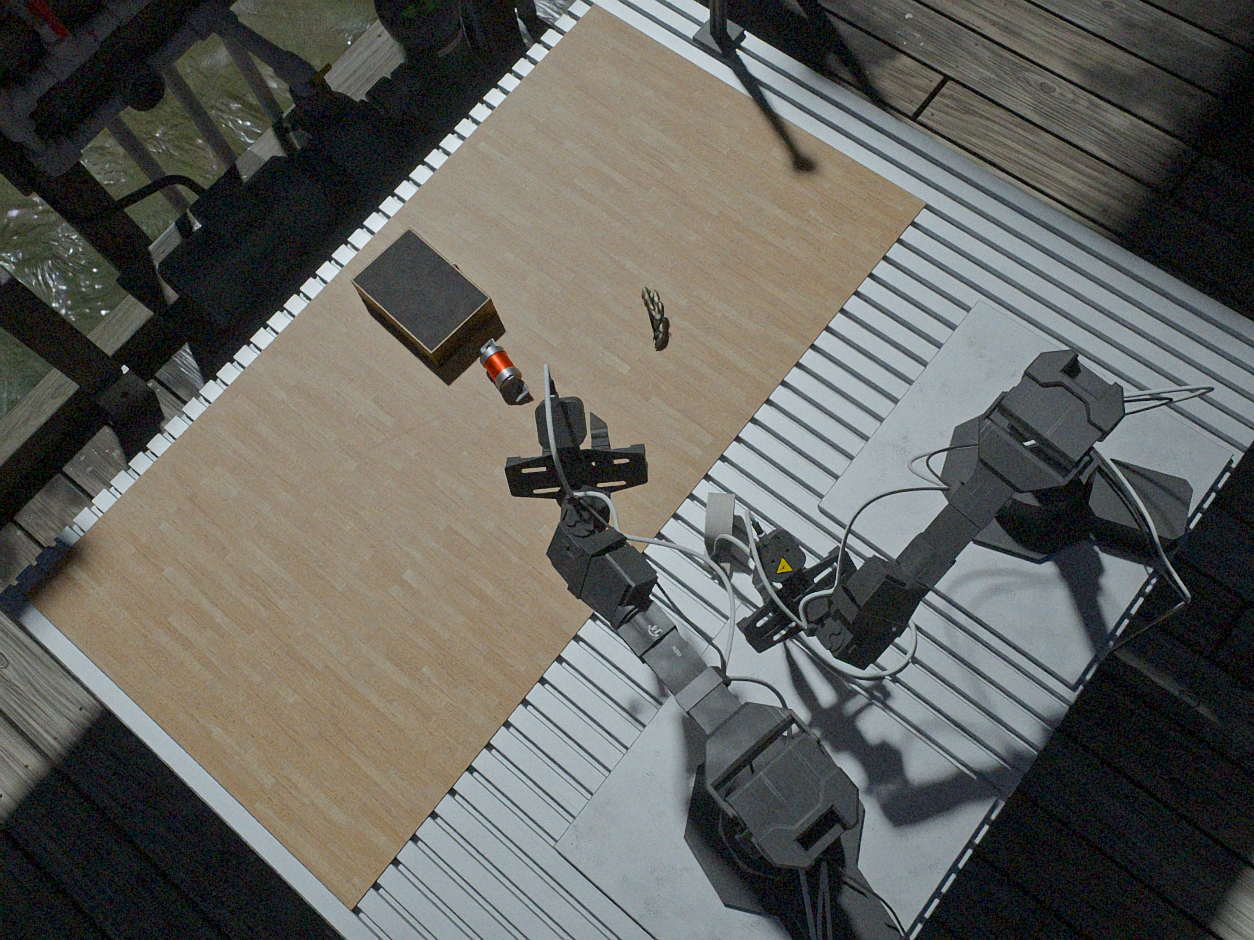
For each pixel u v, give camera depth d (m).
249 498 1.616
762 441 1.583
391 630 1.531
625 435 1.601
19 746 2.398
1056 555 1.481
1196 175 2.634
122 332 2.626
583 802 1.434
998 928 2.121
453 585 1.545
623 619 1.076
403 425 1.636
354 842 1.438
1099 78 2.748
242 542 1.593
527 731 1.470
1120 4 2.816
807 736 0.992
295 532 1.592
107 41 1.981
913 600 1.170
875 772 1.406
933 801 1.388
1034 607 1.460
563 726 1.469
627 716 1.478
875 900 1.347
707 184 1.735
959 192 1.695
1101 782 2.194
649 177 1.748
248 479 1.626
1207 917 2.101
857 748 1.417
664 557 1.536
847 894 1.310
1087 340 1.595
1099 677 2.262
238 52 2.268
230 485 1.625
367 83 2.406
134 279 2.283
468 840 1.429
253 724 1.502
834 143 1.743
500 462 1.603
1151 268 1.625
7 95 1.842
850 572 1.313
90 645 1.559
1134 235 2.595
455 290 1.650
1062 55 2.780
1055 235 1.656
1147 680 2.253
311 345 1.694
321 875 1.428
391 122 2.254
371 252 1.742
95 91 2.019
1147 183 2.641
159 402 2.656
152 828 2.315
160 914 2.256
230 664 1.533
